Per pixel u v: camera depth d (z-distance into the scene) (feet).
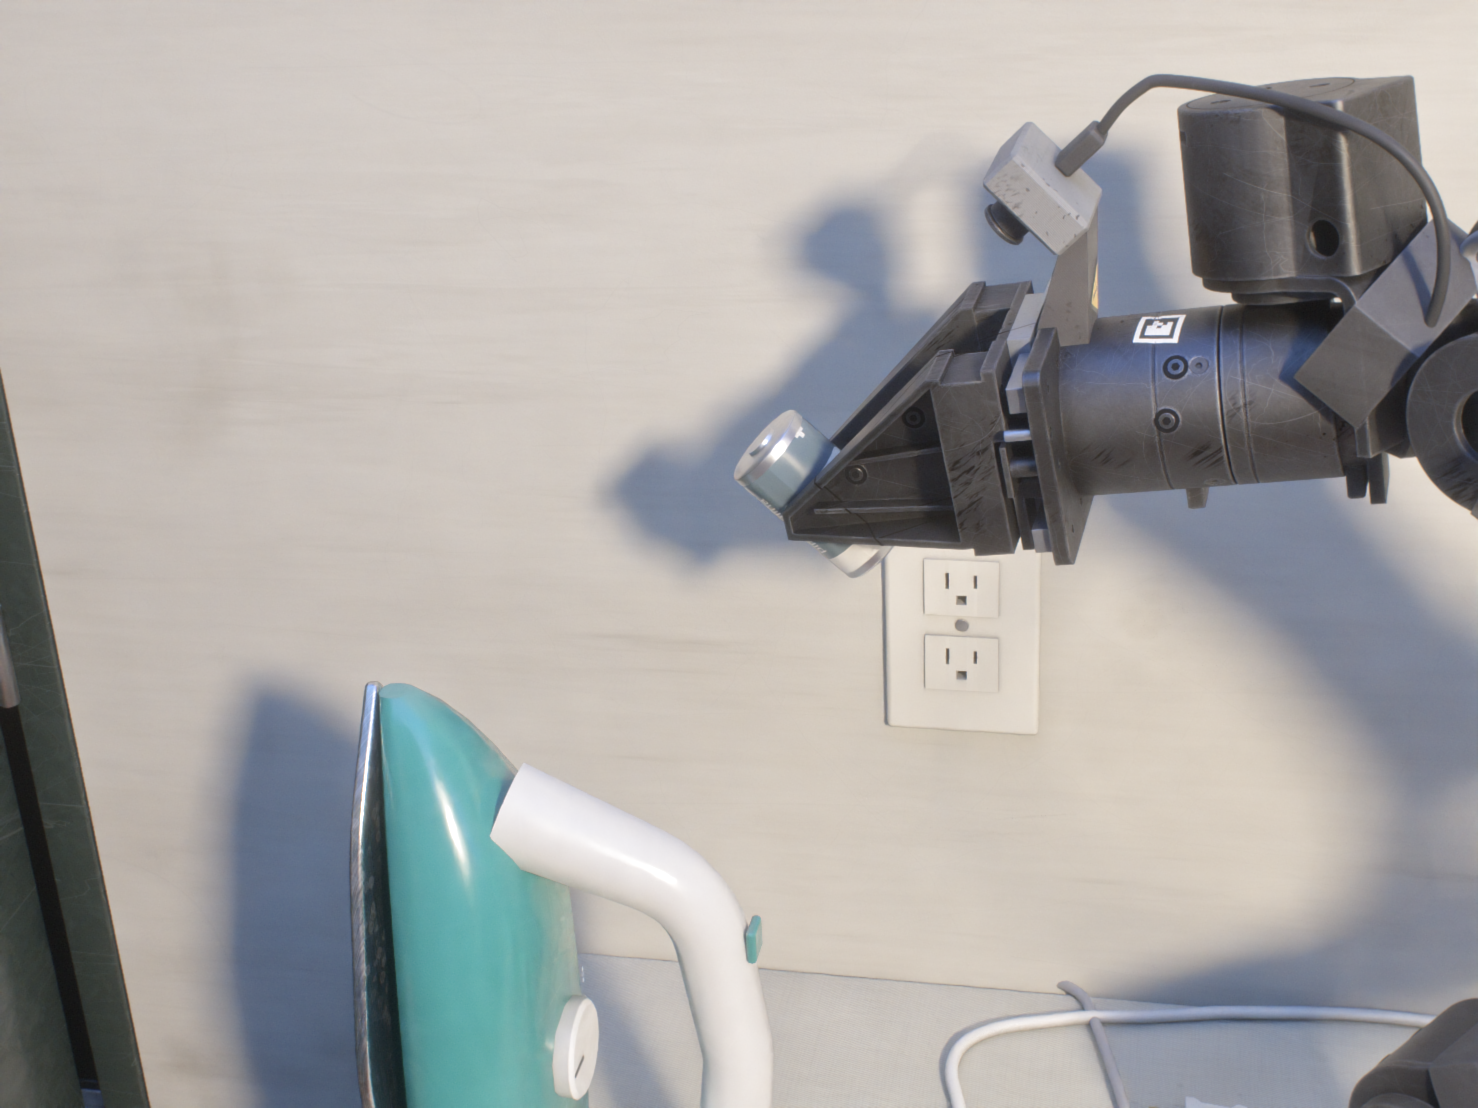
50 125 3.184
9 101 3.181
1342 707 3.154
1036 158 2.287
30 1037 3.776
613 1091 3.274
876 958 3.518
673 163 3.010
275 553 3.423
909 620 3.218
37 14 3.112
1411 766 3.172
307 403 3.295
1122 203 2.903
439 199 3.106
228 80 3.095
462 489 3.303
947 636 3.211
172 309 3.273
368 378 3.254
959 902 3.438
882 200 2.971
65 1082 3.912
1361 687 3.134
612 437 3.212
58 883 3.801
